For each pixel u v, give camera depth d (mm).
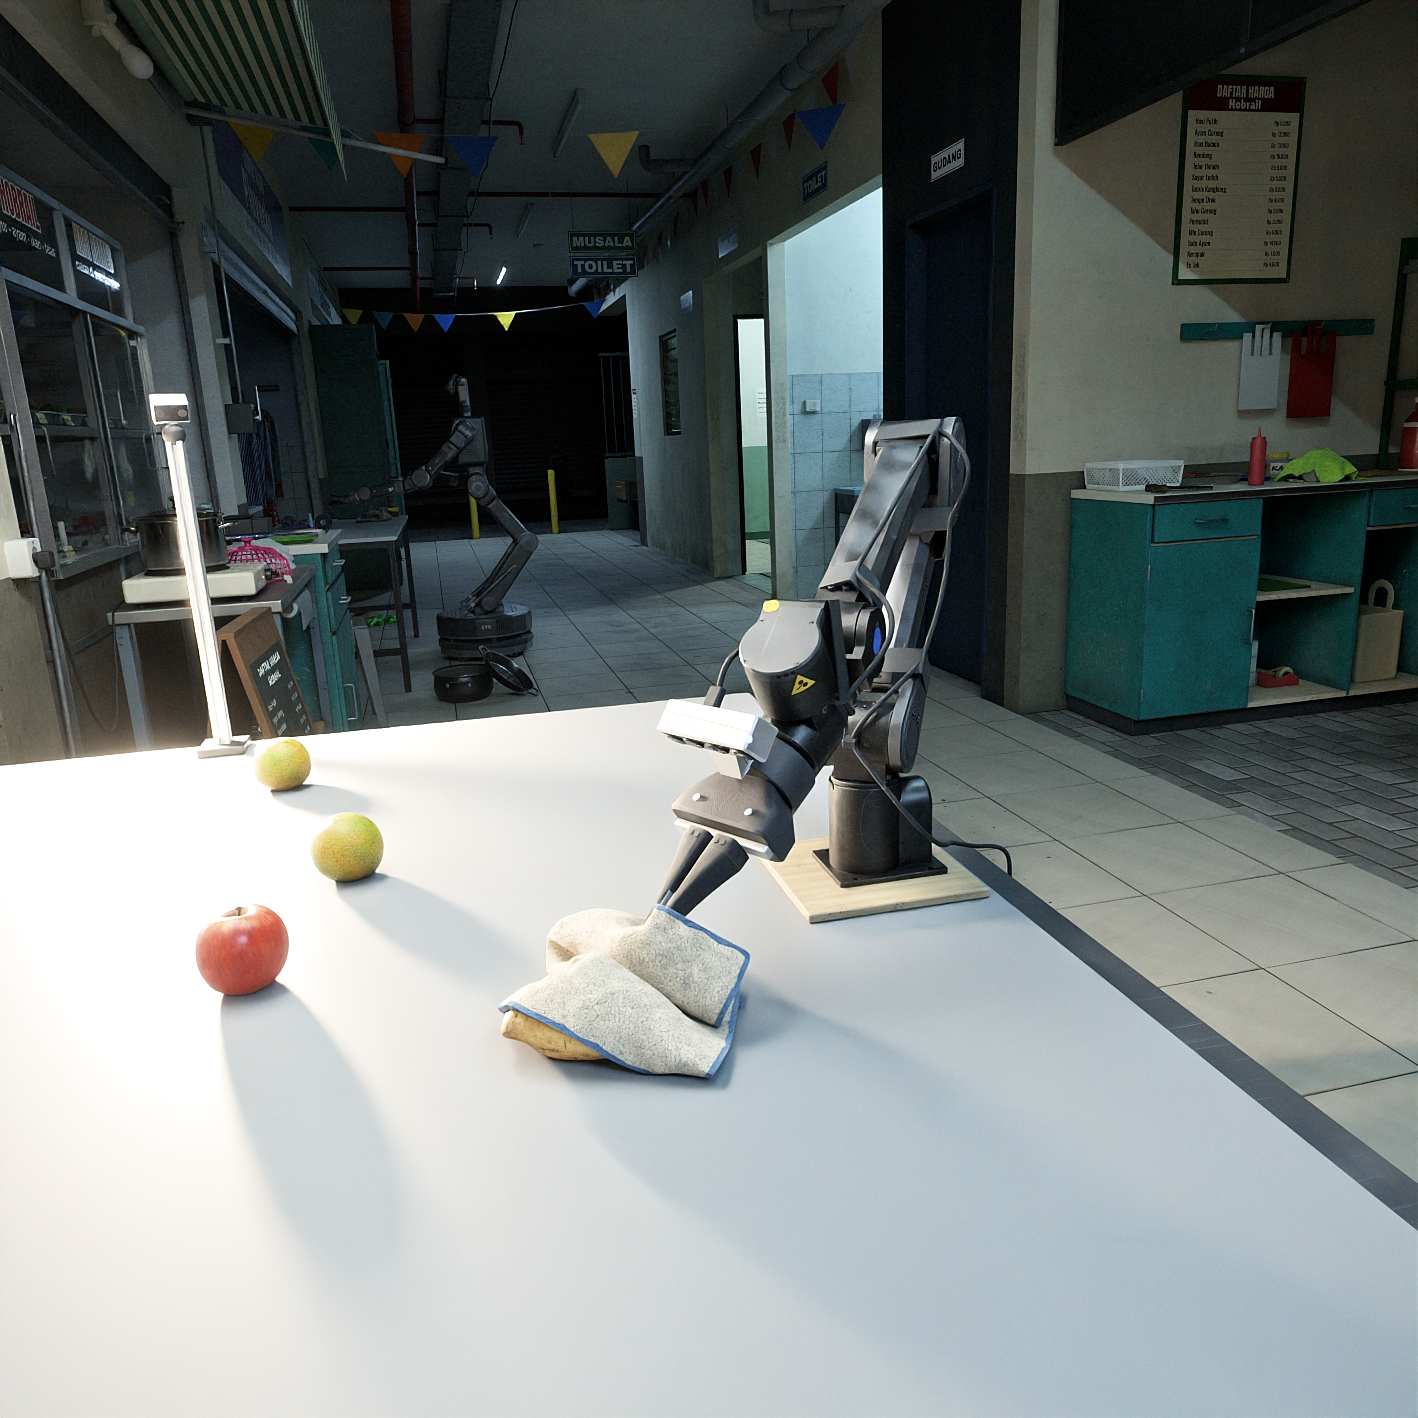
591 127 6584
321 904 969
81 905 991
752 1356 475
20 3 2473
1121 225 4013
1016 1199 563
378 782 1316
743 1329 490
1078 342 4079
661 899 744
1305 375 4281
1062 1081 662
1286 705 4160
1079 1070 672
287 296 7302
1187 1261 517
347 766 1389
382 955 867
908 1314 494
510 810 1194
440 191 7533
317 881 1022
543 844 1089
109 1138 648
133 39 3490
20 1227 576
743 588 8271
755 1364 471
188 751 1494
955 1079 669
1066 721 4263
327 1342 493
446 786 1289
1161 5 3240
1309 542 4261
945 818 3272
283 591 2863
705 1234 549
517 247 10526
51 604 2665
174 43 3452
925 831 908
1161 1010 741
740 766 756
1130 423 4209
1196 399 4255
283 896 991
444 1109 662
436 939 890
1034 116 3849
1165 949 2412
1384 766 3566
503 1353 483
